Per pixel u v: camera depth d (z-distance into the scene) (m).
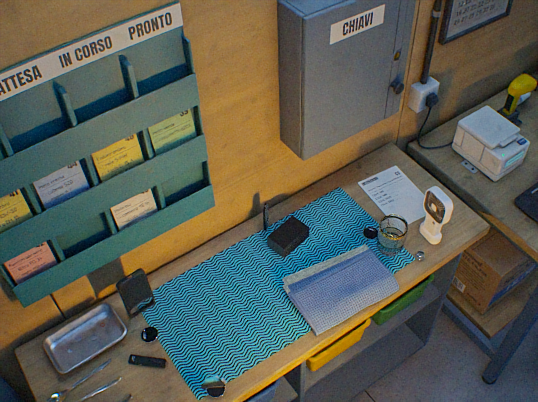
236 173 1.529
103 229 1.355
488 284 2.121
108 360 1.395
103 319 1.466
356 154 1.823
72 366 1.350
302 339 1.432
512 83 1.896
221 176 1.500
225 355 1.405
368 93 1.471
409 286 1.549
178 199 1.450
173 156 1.301
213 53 1.223
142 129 1.195
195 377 1.368
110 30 1.033
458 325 2.278
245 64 1.299
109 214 1.299
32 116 1.047
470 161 1.879
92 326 1.452
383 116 1.581
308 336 1.437
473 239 1.633
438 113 1.973
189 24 1.137
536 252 1.652
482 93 2.078
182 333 1.446
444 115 2.008
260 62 1.323
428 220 1.588
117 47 1.066
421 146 1.923
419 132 1.875
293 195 1.742
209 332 1.447
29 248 1.208
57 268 1.299
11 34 0.924
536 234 1.690
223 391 1.333
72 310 1.478
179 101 1.208
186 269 1.574
